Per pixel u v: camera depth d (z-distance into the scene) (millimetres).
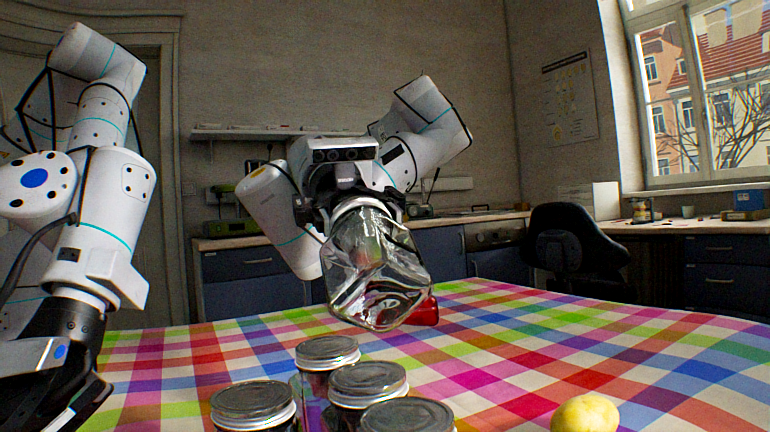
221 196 2569
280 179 692
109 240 445
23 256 363
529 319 982
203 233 2404
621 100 3049
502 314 1043
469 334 907
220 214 2645
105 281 408
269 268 2134
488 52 3779
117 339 952
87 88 667
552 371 673
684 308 1952
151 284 2603
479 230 2780
